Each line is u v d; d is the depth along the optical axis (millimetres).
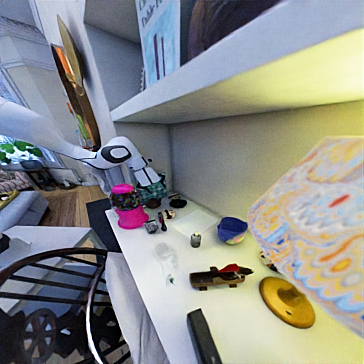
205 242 508
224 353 250
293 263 132
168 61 269
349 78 140
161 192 848
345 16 76
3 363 190
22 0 1163
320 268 113
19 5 1207
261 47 109
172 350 254
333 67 116
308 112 290
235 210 572
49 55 1698
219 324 289
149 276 388
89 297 414
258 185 446
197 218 653
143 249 480
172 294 344
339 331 277
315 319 288
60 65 916
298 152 330
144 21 276
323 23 83
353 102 242
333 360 241
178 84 193
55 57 848
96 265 496
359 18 73
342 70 122
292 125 319
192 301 329
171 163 841
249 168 447
